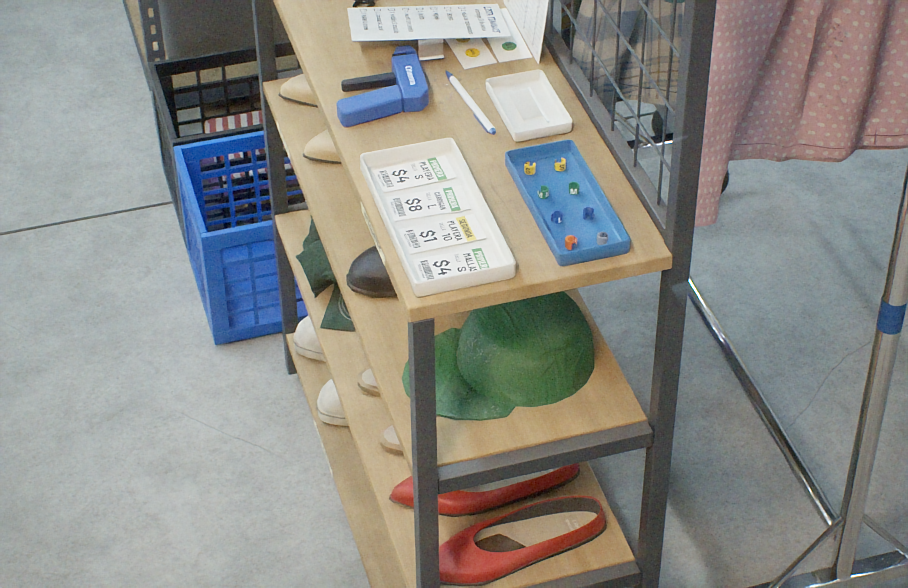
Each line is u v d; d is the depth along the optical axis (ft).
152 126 12.321
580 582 7.796
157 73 11.416
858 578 8.656
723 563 9.392
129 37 13.153
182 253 11.302
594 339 7.688
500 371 7.325
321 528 9.583
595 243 6.714
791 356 10.574
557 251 6.598
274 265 11.130
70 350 10.634
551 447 7.223
